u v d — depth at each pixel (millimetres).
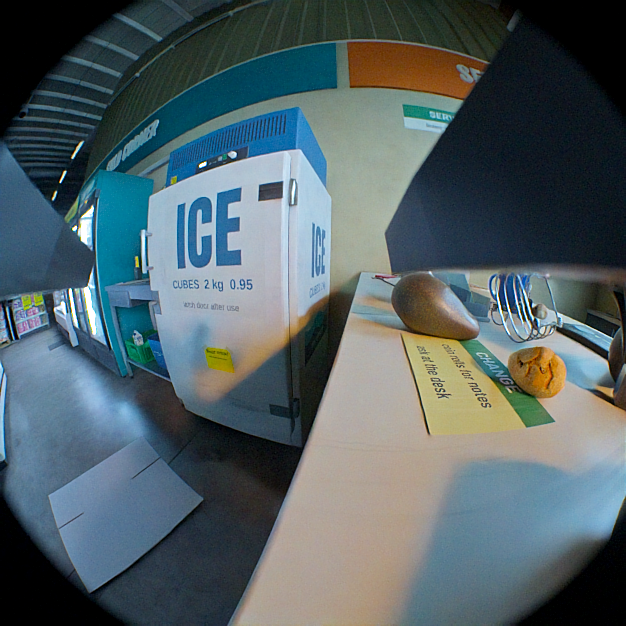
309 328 891
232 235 621
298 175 583
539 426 65
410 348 185
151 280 767
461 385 121
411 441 82
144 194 1319
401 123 936
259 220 589
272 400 775
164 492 551
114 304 1118
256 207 579
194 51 809
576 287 852
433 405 105
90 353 1490
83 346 1574
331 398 119
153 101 1137
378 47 648
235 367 770
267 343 703
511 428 72
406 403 111
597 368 86
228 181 571
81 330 1462
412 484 59
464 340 200
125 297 1046
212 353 779
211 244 647
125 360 1314
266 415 810
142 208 1351
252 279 648
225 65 939
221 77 944
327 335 1396
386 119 949
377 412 105
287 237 622
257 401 797
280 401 767
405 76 743
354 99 934
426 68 656
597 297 750
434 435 83
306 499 56
